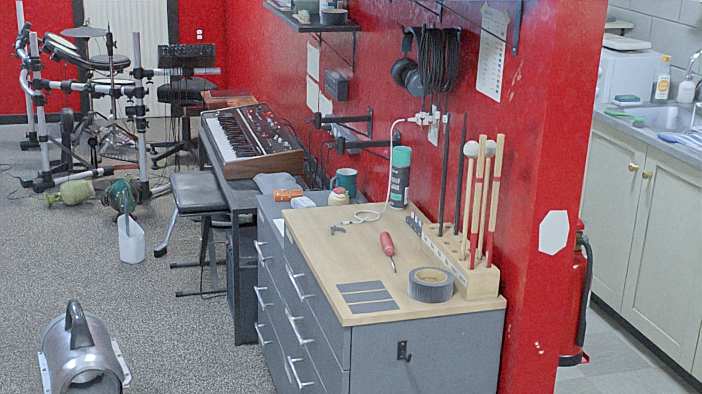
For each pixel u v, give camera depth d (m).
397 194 2.634
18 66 6.231
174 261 4.221
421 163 2.647
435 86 2.293
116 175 5.376
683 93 3.816
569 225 2.005
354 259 2.300
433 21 2.471
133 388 3.178
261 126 3.982
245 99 5.082
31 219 4.665
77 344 2.745
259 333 3.136
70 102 6.424
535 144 1.932
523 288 2.039
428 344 2.089
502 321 2.126
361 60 3.184
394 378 2.097
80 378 2.924
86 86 4.770
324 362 2.230
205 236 3.920
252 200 3.359
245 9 5.614
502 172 2.105
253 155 3.640
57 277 4.017
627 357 3.498
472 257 2.079
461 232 2.380
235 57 6.179
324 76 3.732
